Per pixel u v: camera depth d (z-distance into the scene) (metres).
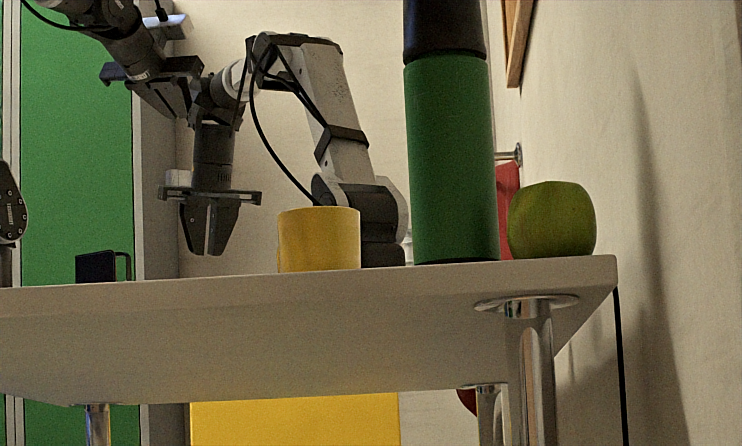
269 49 1.828
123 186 3.263
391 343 1.551
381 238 1.700
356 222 1.450
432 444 3.580
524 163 2.681
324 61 1.820
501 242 2.830
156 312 1.199
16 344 1.398
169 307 1.187
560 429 2.190
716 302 0.924
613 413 1.510
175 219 3.669
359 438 2.830
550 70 2.029
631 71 1.246
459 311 1.295
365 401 2.853
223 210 2.134
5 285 1.594
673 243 1.081
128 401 2.291
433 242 1.273
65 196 3.266
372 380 2.070
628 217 1.322
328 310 1.240
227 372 1.820
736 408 0.874
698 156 0.960
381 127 3.719
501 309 1.261
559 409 2.191
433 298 1.195
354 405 2.850
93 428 2.286
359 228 1.458
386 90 3.735
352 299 1.182
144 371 1.755
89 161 3.276
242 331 1.368
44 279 3.236
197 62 1.909
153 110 3.446
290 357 1.655
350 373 1.925
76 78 3.311
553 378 1.222
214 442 2.814
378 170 3.701
